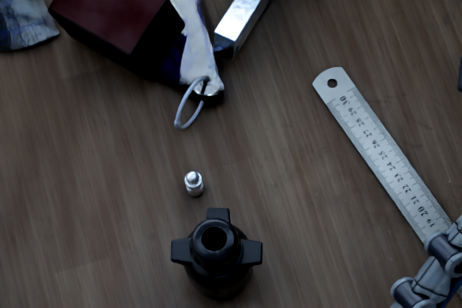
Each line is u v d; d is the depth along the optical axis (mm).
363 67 837
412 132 822
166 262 797
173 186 814
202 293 763
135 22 783
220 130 825
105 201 811
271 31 847
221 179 814
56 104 834
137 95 834
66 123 829
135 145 823
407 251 796
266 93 833
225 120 827
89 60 843
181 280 793
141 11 784
